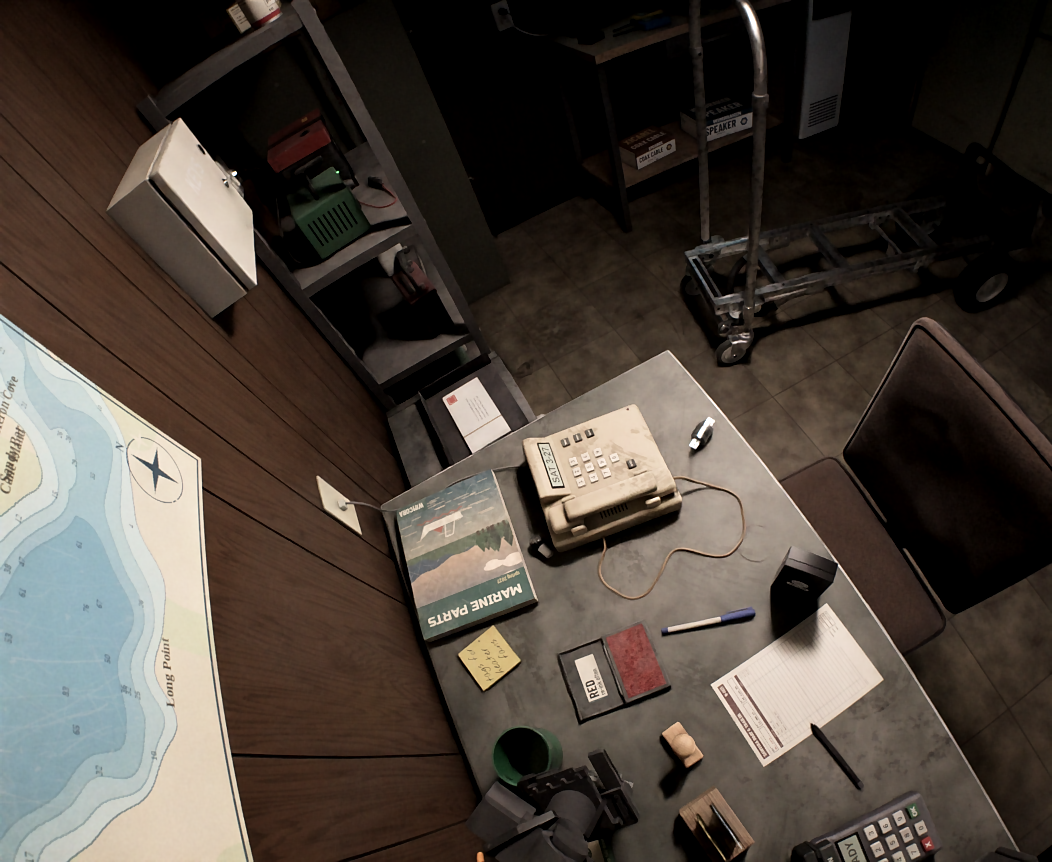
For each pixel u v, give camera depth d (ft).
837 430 4.994
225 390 2.118
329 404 3.517
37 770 0.668
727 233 6.737
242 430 2.112
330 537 2.470
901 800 1.675
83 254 1.448
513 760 2.353
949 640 3.760
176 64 3.503
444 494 3.109
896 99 6.623
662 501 2.599
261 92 4.248
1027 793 2.956
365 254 3.744
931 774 1.734
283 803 1.219
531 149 7.187
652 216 7.351
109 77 2.110
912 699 1.904
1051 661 3.309
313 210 3.473
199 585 1.382
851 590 2.216
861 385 5.113
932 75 5.586
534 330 6.946
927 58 5.476
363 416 4.266
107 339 1.433
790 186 6.829
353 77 4.491
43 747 0.702
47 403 1.079
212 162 2.403
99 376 1.330
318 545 2.299
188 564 1.378
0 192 1.109
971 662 3.605
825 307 5.697
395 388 6.505
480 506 2.994
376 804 1.610
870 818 1.682
